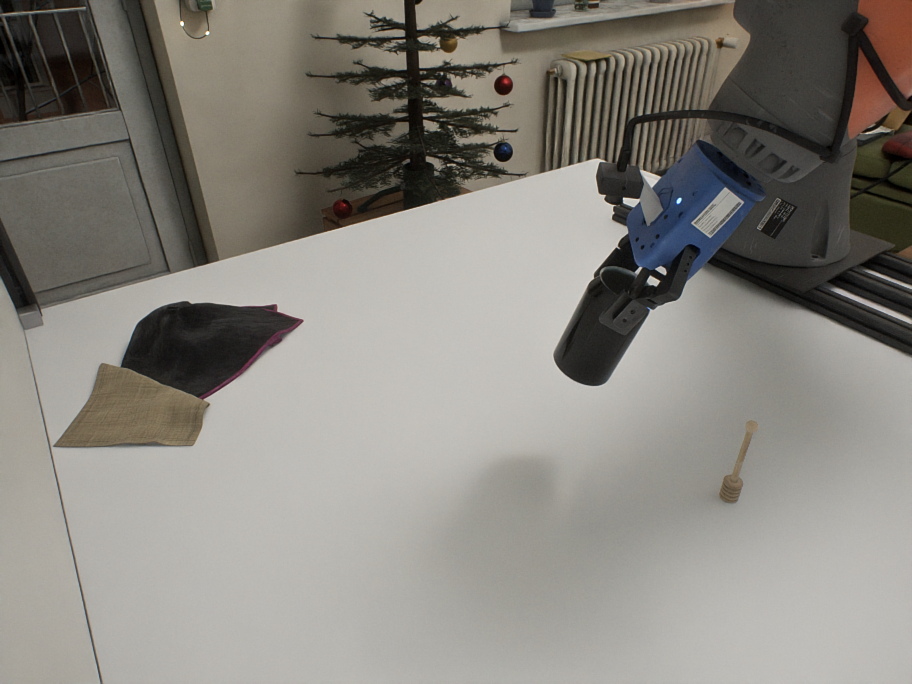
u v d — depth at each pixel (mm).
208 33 1958
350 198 2494
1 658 332
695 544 660
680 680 546
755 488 722
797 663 556
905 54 426
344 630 588
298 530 682
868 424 807
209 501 718
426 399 860
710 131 3613
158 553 661
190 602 614
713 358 928
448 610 603
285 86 2161
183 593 622
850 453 765
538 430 806
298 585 627
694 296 1073
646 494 717
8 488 494
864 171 2562
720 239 538
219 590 624
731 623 588
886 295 1035
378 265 1182
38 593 459
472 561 647
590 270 1154
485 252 1219
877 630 580
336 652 570
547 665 558
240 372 907
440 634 583
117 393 866
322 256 1215
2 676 323
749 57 490
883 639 573
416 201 2106
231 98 2080
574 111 2958
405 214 1374
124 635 587
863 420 813
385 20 1987
